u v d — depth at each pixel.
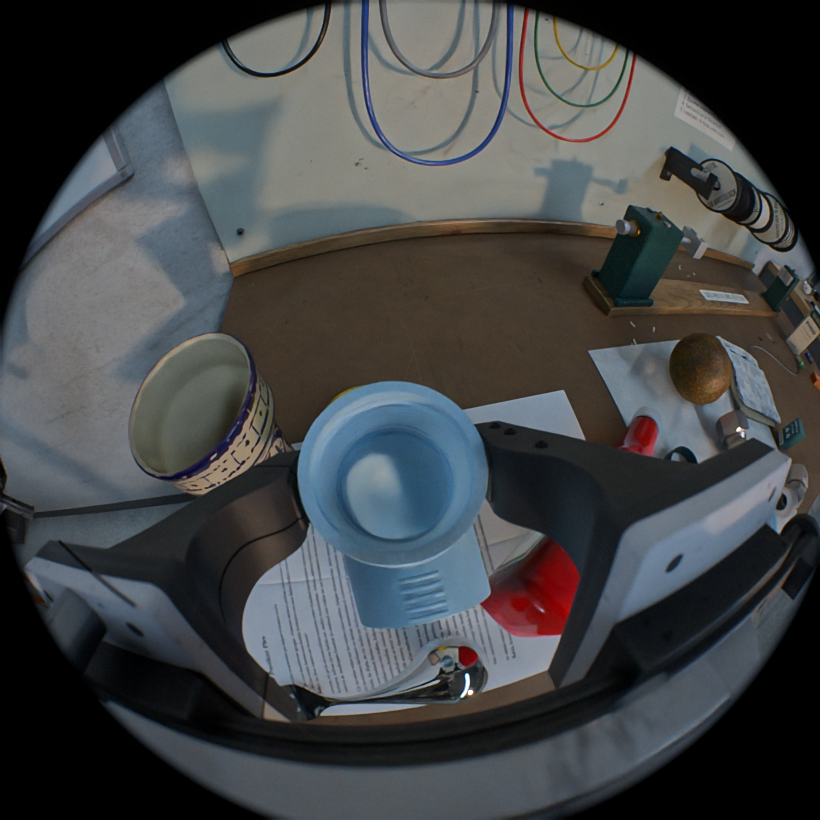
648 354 0.289
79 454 0.595
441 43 0.149
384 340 0.291
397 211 0.338
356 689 0.161
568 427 0.250
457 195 0.330
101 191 0.165
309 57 0.122
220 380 0.167
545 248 0.371
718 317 0.337
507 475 0.078
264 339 0.295
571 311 0.314
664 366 0.282
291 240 0.337
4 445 0.387
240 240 0.312
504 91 0.174
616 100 0.193
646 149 0.253
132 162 0.169
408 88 0.197
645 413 0.223
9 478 0.521
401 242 0.367
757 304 0.358
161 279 0.328
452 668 0.135
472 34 0.139
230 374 0.166
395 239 0.366
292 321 0.305
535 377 0.273
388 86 0.192
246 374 0.163
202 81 0.123
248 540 0.068
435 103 0.217
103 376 0.421
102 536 0.970
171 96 0.119
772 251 0.424
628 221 0.236
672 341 0.301
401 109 0.219
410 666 0.147
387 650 0.176
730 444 0.219
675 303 0.317
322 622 0.183
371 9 0.104
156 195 0.223
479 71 0.182
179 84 0.112
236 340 0.138
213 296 0.392
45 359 0.307
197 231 0.294
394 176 0.294
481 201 0.342
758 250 0.405
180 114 0.143
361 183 0.294
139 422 0.125
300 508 0.083
